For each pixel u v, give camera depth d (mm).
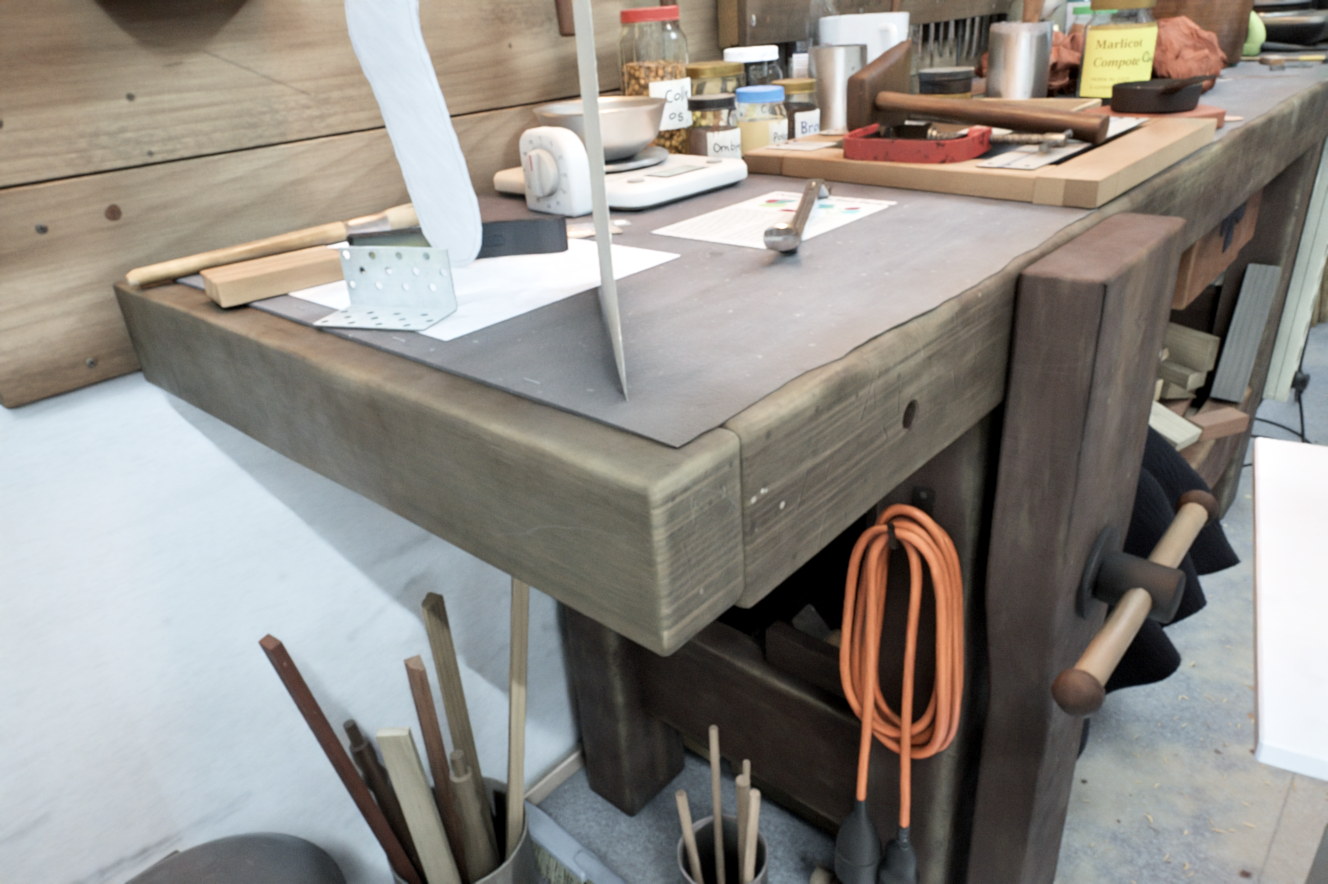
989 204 741
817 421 438
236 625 903
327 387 516
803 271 598
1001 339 598
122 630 819
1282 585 436
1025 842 808
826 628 1145
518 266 656
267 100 780
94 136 690
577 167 782
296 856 812
